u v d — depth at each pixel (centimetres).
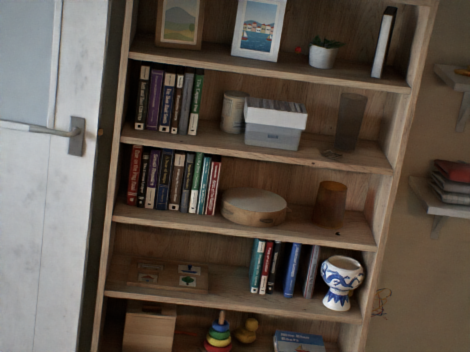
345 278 267.1
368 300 267.9
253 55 253.9
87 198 264.8
